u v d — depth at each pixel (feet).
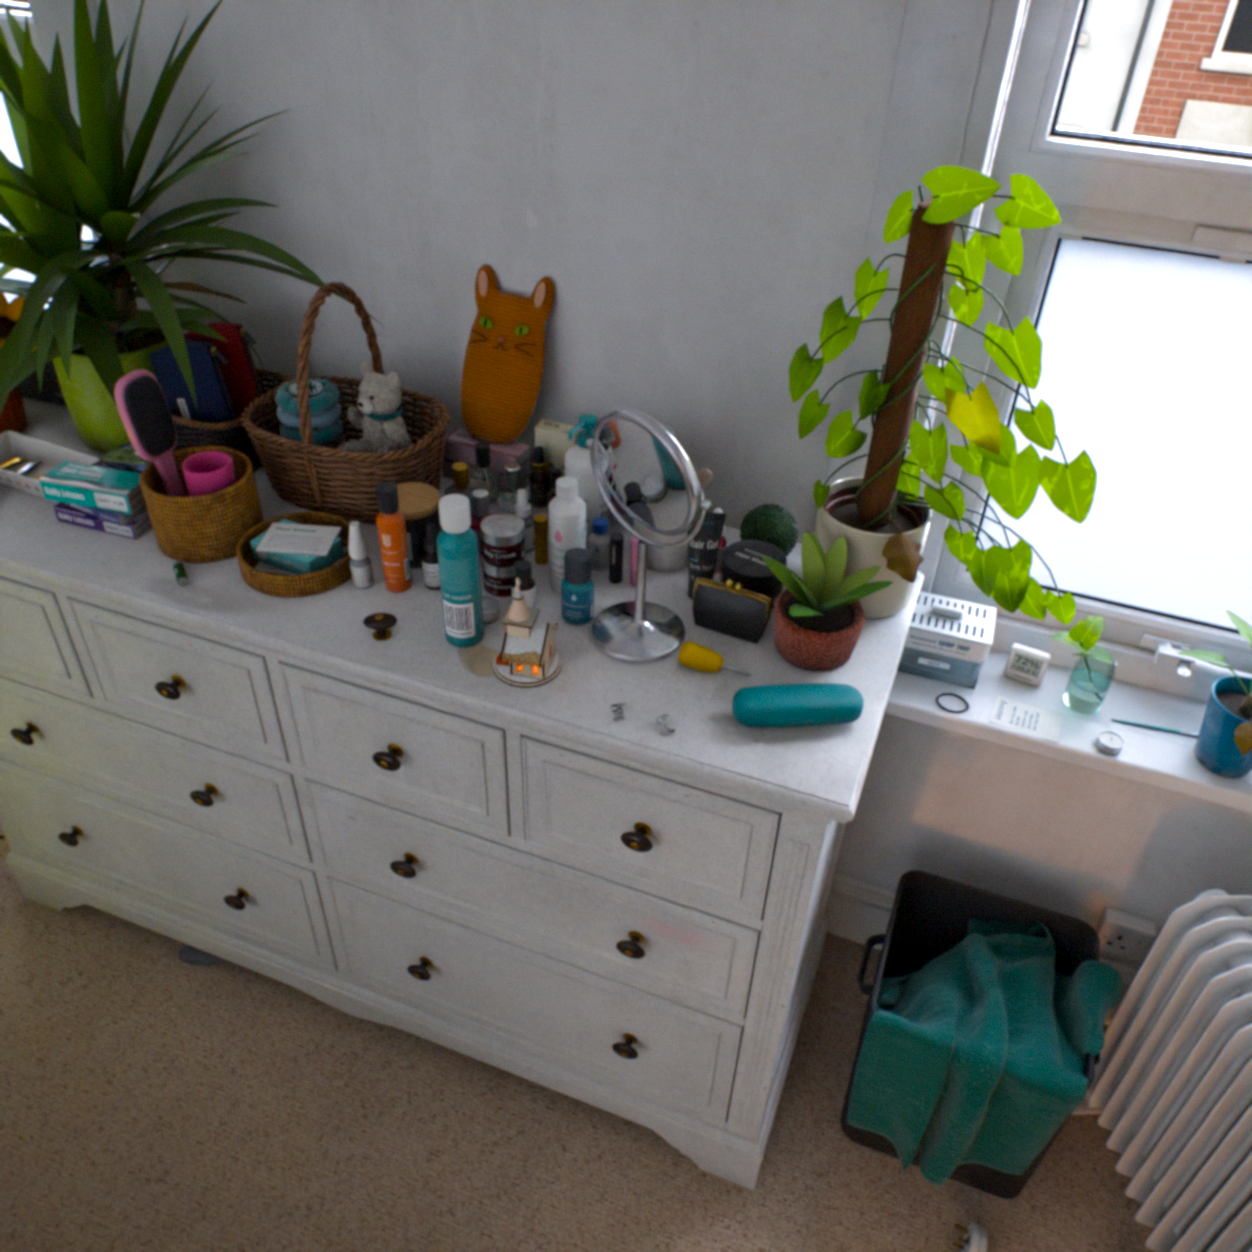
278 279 5.818
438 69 4.824
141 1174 5.780
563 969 5.317
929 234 3.886
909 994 5.755
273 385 5.783
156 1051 6.341
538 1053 5.907
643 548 4.313
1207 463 5.134
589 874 4.791
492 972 5.585
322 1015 6.564
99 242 5.188
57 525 5.113
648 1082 5.627
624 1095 5.781
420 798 4.926
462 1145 5.965
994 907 5.977
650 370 5.306
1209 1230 4.903
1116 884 6.104
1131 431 5.179
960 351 5.104
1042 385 5.208
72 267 4.898
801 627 4.352
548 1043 5.781
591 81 4.609
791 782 3.940
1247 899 5.012
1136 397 5.080
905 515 4.788
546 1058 5.906
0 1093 6.106
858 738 4.139
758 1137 5.567
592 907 4.923
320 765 5.069
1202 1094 4.883
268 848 5.700
